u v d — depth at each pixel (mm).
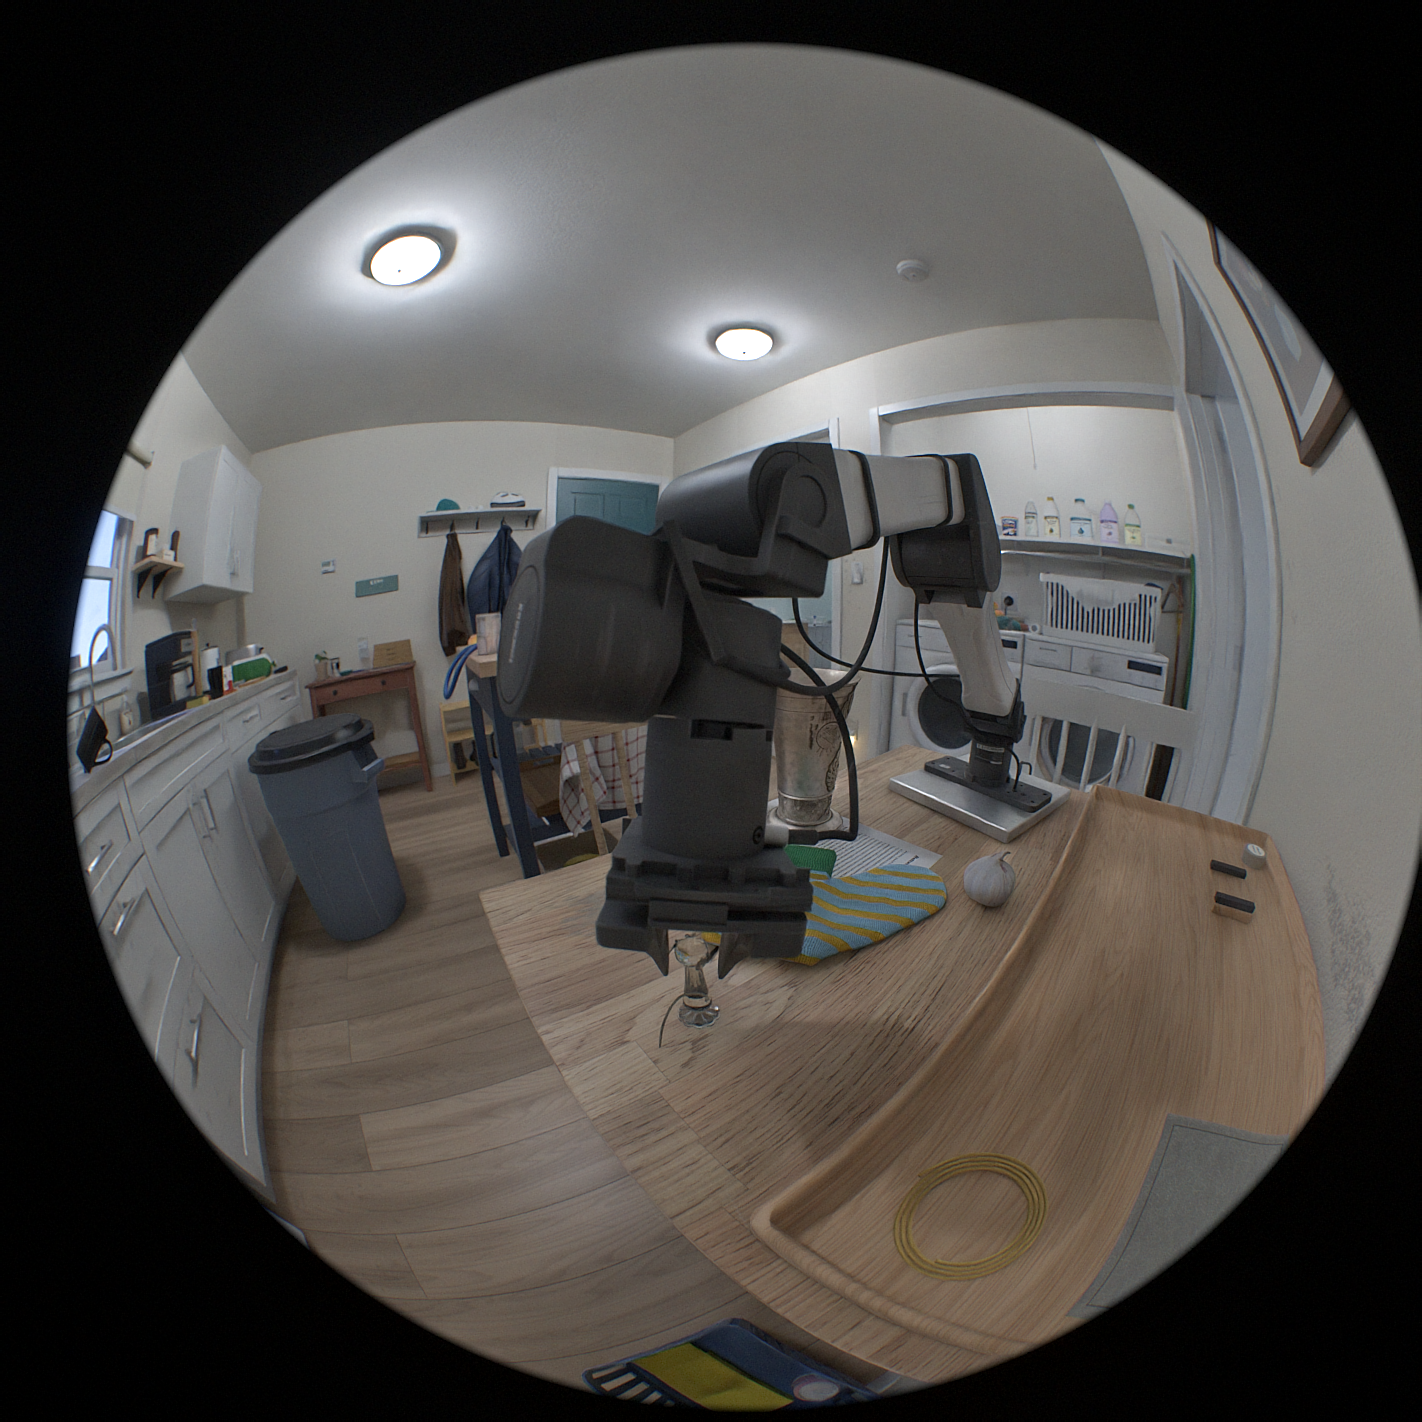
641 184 517
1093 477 1686
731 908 164
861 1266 75
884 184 493
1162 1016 163
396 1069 602
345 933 962
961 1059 194
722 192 600
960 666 461
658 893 154
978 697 490
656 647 149
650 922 155
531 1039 849
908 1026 237
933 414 1682
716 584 210
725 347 1661
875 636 2157
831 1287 61
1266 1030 80
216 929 386
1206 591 912
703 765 177
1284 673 327
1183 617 1481
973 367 1372
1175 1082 106
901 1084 192
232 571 903
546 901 368
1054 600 1544
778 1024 249
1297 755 259
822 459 180
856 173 463
